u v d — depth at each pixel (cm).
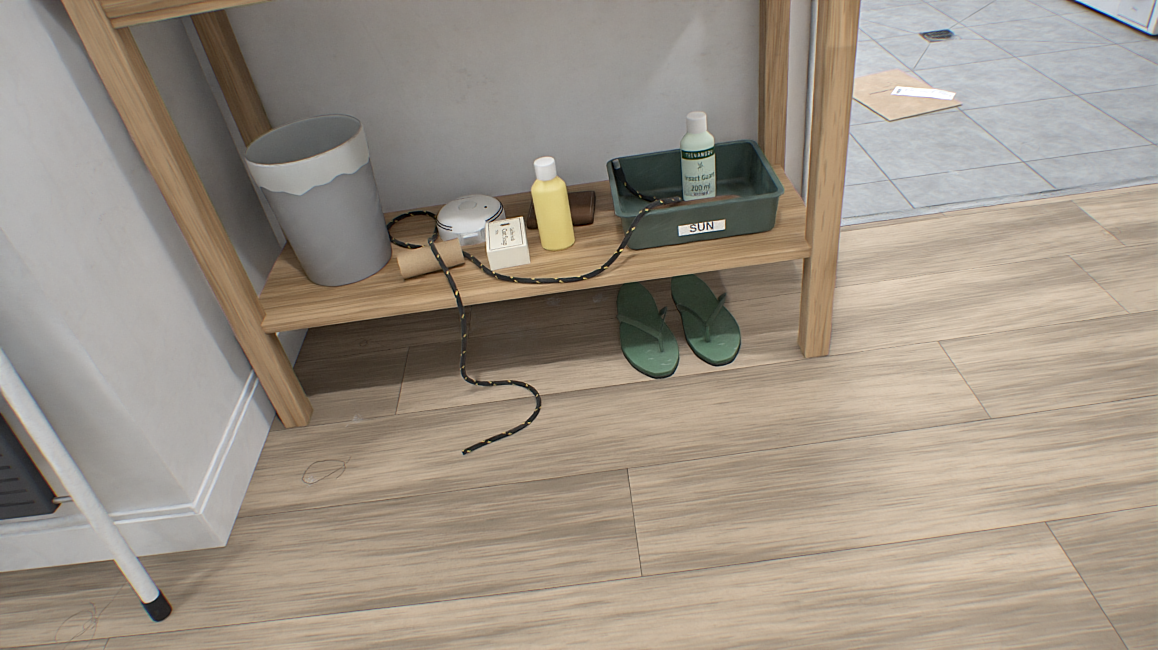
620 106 126.9
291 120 125.0
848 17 86.7
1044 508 92.0
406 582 96.2
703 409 113.8
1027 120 174.8
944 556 88.8
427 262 113.4
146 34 103.7
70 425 90.2
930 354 116.6
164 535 102.5
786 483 100.7
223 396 112.1
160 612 95.3
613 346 128.6
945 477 97.8
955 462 99.5
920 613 83.6
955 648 79.9
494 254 112.4
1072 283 125.5
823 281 110.4
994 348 115.7
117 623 96.6
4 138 75.0
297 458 117.0
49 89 82.6
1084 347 113.1
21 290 77.8
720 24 119.3
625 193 126.3
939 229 143.5
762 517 96.9
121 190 93.7
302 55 118.5
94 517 86.3
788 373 117.5
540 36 118.9
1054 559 86.4
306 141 117.0
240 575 100.4
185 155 95.6
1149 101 174.9
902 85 199.0
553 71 122.5
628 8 117.0
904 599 85.2
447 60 120.4
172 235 104.2
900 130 178.9
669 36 120.0
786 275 138.2
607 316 135.6
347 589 96.5
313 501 109.4
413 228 128.2
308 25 115.7
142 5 81.8
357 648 89.6
